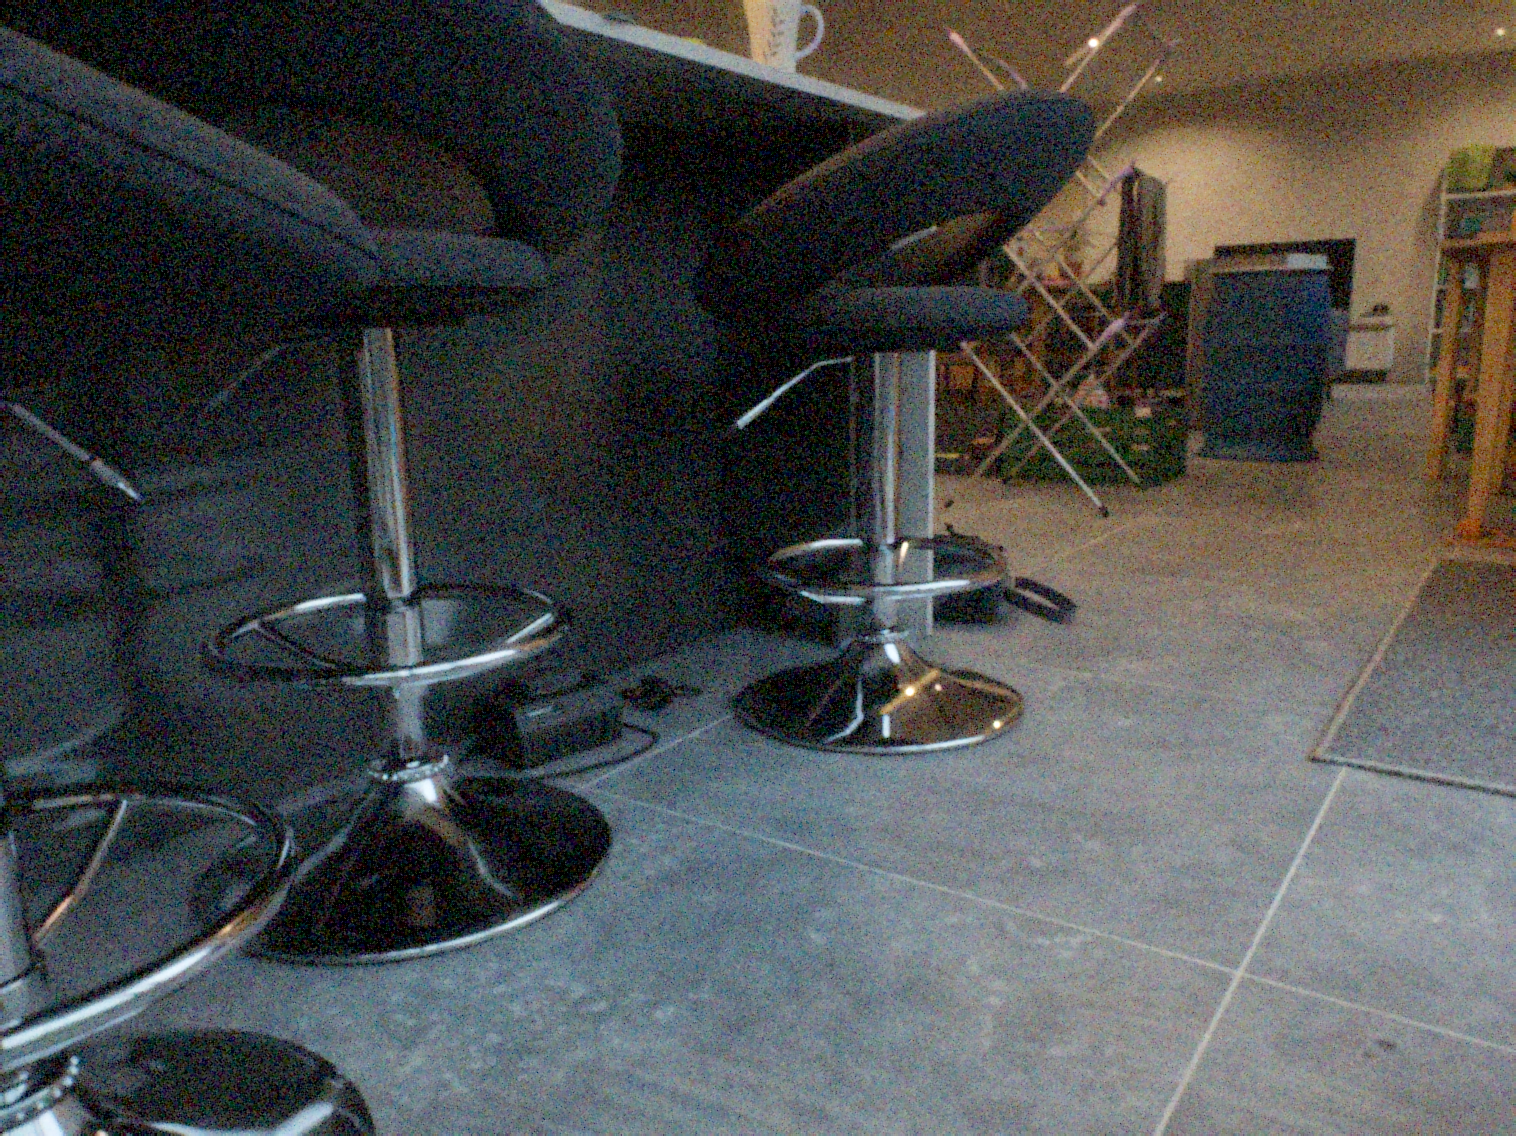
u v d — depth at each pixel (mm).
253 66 898
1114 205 10748
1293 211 9904
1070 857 1254
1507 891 1160
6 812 693
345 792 1477
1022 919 1127
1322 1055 910
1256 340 4488
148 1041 925
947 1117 849
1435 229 9340
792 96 1671
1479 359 5026
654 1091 885
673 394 2020
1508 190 8783
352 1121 834
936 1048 930
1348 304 9547
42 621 1208
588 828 1306
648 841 1317
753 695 1766
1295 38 8299
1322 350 4525
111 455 1248
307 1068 892
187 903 1196
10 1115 696
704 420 2100
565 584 1846
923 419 2062
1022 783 1458
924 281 1744
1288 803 1380
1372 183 9532
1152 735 1615
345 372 1144
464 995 1019
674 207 1971
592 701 1605
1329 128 9637
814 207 1395
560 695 1582
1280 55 8834
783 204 1403
